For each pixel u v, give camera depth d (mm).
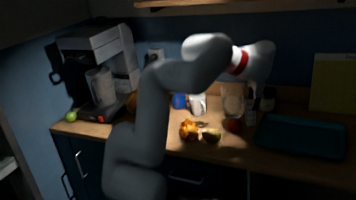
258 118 1245
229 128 1150
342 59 1164
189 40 751
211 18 1315
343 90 1183
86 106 1444
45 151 1394
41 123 1356
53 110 1412
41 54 1322
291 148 999
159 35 1470
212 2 1081
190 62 651
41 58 1323
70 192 1576
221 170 1070
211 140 1085
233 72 846
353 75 1159
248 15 1243
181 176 1179
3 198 1492
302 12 1154
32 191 1232
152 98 659
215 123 1249
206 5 1297
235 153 1054
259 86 1050
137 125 674
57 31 1392
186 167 1141
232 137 1143
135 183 675
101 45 1239
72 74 1503
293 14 1170
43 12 1313
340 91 1188
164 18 1414
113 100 1423
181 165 1148
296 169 948
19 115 1250
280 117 1200
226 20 1292
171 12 1383
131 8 1465
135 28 1511
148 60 1440
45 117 1374
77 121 1418
